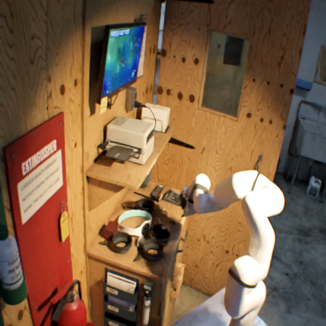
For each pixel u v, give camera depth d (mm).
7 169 742
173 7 1834
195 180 1328
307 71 4052
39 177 901
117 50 1127
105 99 1147
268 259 999
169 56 1965
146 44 1717
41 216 952
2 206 744
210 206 1299
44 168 921
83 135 1158
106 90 1138
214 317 1325
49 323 1113
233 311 1016
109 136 1323
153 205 1738
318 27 3775
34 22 731
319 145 3883
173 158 2225
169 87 2044
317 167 4551
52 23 813
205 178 1337
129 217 1660
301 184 4588
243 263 978
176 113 2090
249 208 957
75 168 1162
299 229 3568
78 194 1230
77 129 1117
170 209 1782
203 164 2140
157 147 1522
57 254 1106
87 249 1398
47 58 833
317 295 2699
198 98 1986
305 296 2675
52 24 814
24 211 849
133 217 1666
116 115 1456
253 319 1097
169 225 1658
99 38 1109
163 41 1944
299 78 4121
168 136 1661
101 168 1268
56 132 953
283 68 1695
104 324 1548
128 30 1174
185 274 2571
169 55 1962
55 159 979
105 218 1572
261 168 1970
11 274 726
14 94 723
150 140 1377
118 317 1540
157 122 1689
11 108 723
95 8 1021
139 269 1361
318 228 3645
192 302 2472
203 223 2313
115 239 1461
